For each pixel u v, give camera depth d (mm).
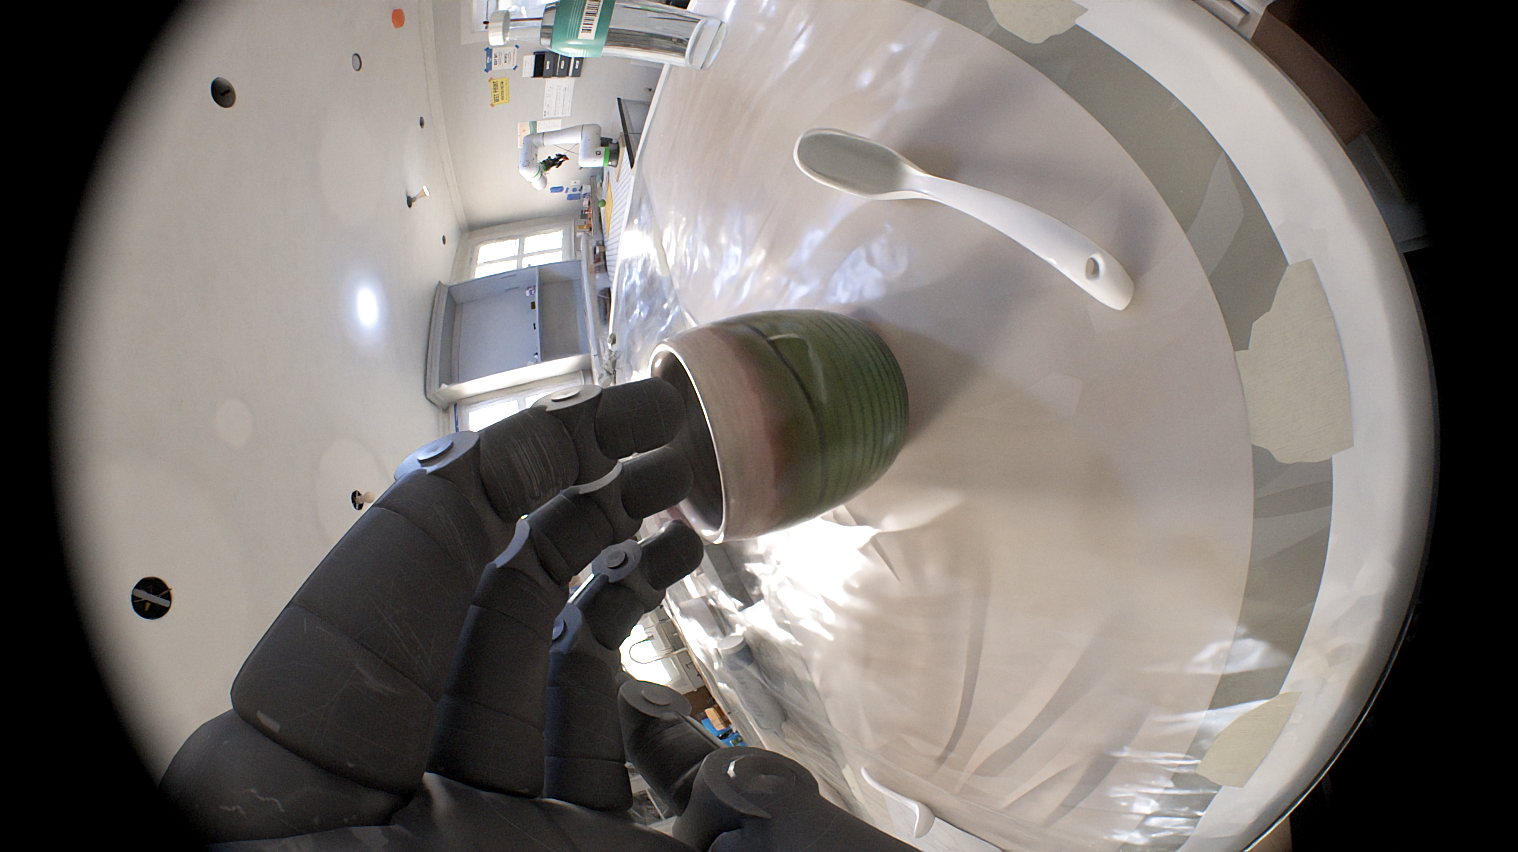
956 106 56
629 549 71
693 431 151
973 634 96
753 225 181
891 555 141
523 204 2388
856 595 170
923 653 123
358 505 596
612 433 52
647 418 55
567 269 2529
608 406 52
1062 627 57
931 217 87
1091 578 50
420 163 902
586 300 2081
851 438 92
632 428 54
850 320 115
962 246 81
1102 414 51
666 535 74
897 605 140
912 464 124
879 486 143
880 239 110
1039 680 58
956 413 101
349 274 532
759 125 145
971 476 99
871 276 121
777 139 138
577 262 2510
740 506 82
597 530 57
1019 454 80
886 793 131
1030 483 76
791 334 95
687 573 73
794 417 83
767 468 81
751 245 189
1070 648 50
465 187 1691
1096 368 51
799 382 86
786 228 157
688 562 72
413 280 1260
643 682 56
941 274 93
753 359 86
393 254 923
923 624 124
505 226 2468
